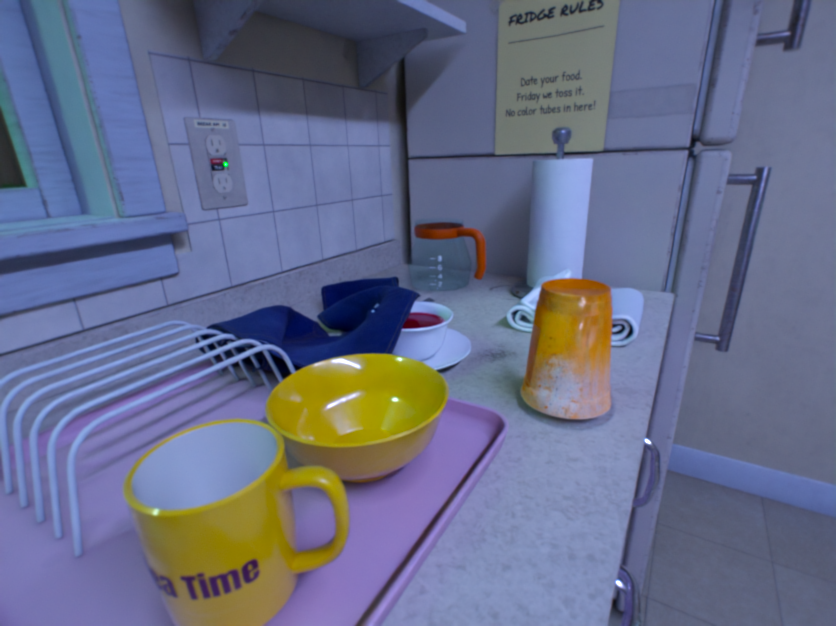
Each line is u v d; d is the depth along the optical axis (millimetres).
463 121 942
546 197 756
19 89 526
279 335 505
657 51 734
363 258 975
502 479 360
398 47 832
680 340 856
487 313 740
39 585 277
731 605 1186
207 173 650
